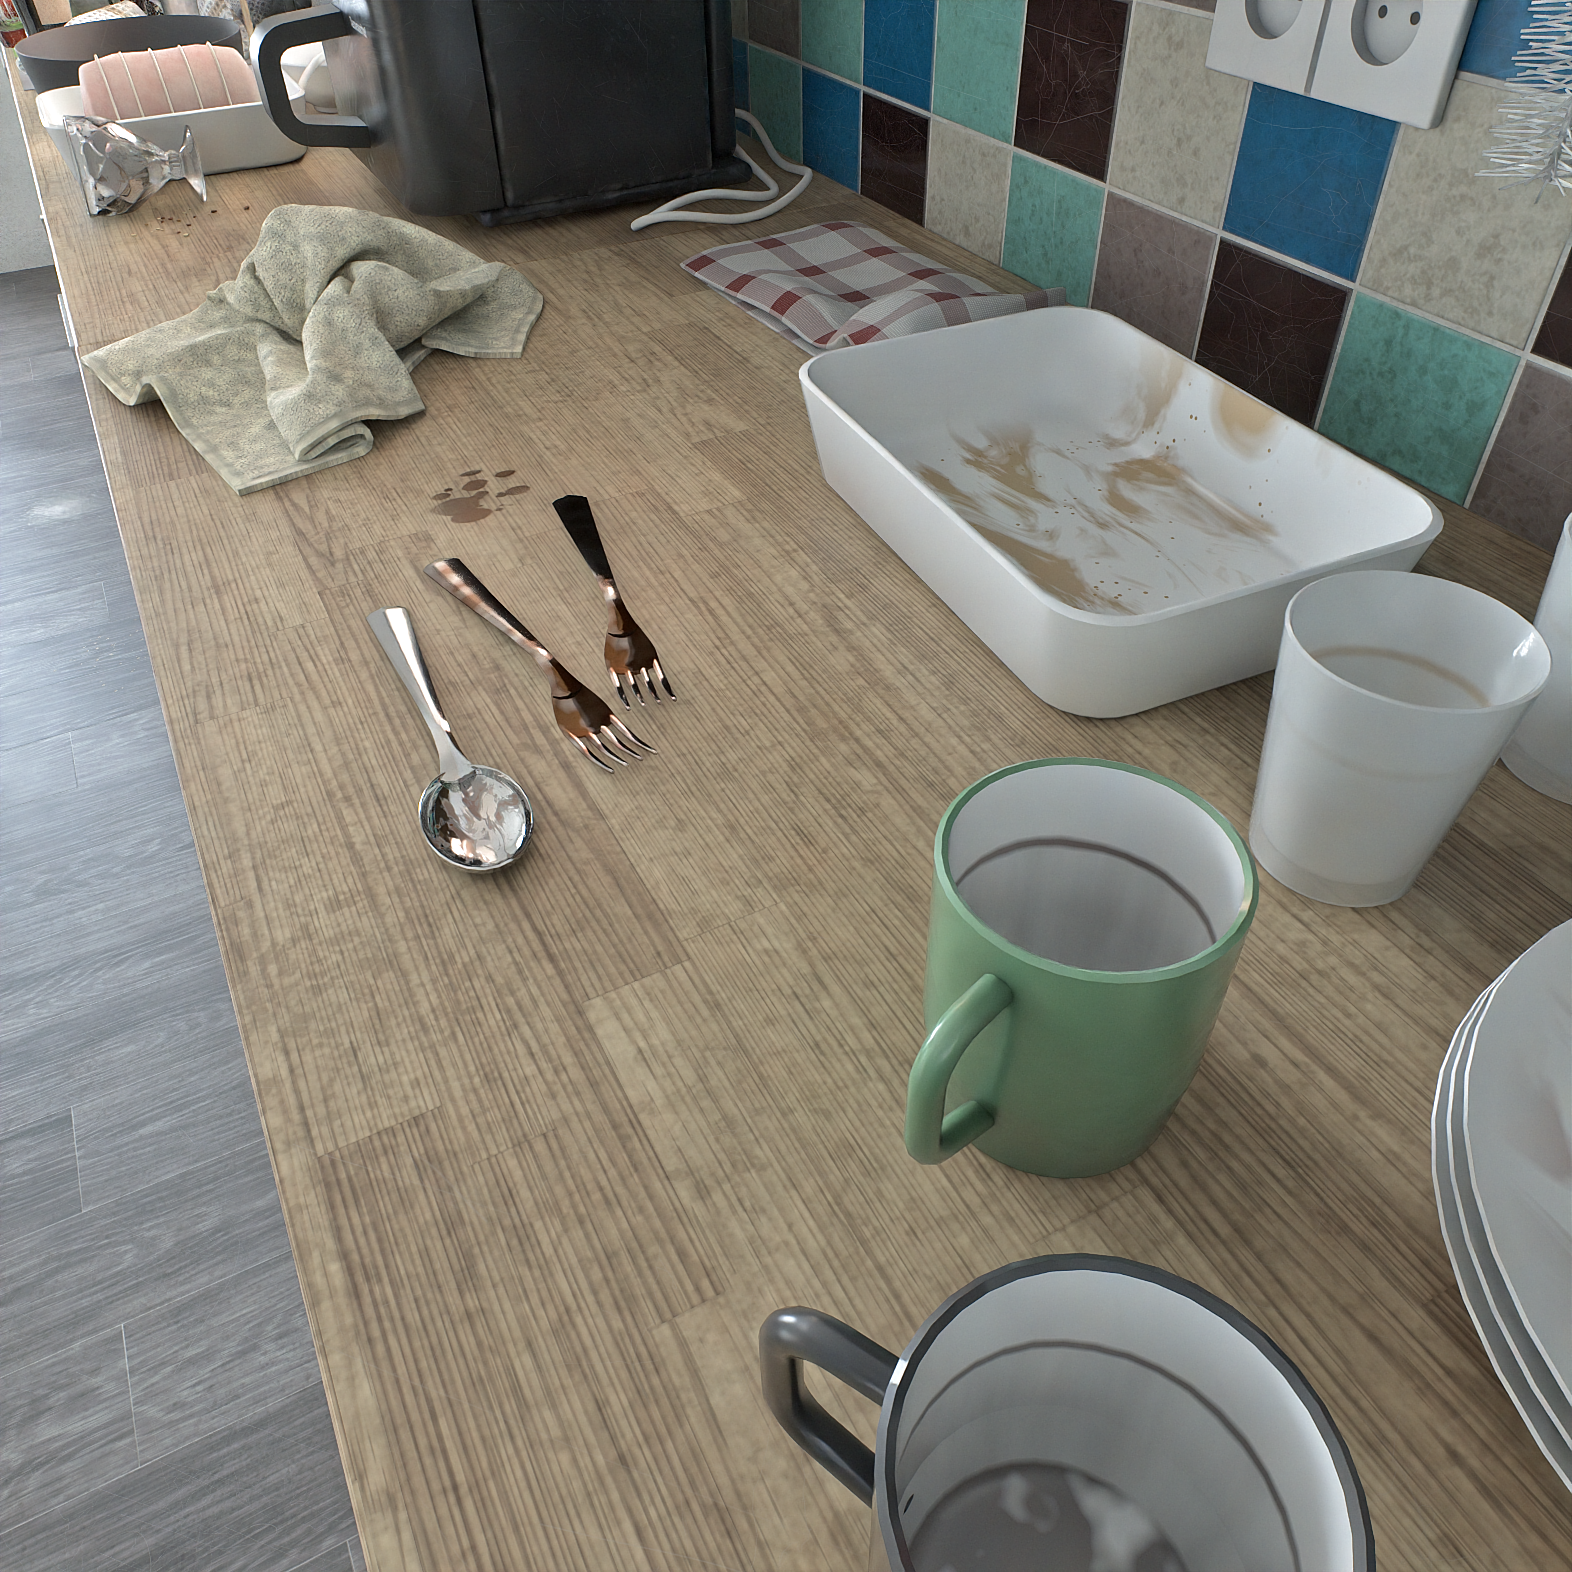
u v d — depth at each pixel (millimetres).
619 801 481
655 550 620
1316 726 506
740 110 1158
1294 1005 400
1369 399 661
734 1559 286
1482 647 544
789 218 999
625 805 479
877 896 440
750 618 573
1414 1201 348
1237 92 673
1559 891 435
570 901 442
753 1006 405
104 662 2110
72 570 2336
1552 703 513
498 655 555
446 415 741
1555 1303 288
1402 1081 378
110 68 1082
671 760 498
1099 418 696
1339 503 560
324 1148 369
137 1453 1158
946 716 516
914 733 508
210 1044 1506
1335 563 487
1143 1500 282
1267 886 440
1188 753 495
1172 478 648
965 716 515
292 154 1139
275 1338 1235
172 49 1108
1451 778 480
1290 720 509
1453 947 417
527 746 507
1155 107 727
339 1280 338
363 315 735
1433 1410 307
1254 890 309
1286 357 701
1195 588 573
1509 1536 286
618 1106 377
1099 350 689
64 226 1021
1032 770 347
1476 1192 306
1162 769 488
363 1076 388
